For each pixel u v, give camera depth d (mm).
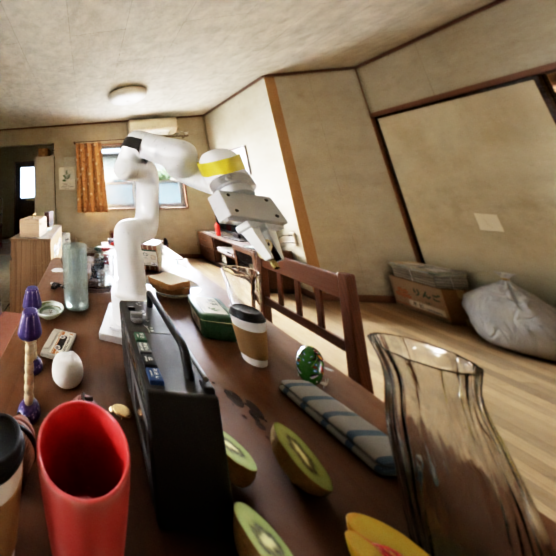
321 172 2319
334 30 1872
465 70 1758
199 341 567
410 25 1836
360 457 312
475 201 1753
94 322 661
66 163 4131
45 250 1791
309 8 1634
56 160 4171
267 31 1863
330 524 255
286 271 923
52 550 226
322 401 379
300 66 2418
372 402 396
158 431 268
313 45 2064
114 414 387
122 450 260
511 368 1291
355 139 2328
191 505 251
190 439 262
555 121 1439
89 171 3919
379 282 2081
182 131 3919
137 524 258
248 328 489
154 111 3675
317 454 321
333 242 2192
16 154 5755
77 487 281
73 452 291
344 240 2181
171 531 252
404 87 2094
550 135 1458
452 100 1835
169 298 796
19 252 1819
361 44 2067
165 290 805
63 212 3971
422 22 1805
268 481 293
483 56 1676
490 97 1664
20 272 1788
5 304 2196
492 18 1632
